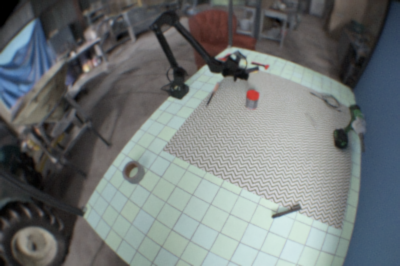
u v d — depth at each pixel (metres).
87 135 1.906
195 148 0.801
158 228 0.617
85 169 1.625
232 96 0.982
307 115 0.888
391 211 0.352
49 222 0.816
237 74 0.861
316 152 0.773
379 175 0.513
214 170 0.741
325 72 2.555
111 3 3.089
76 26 2.642
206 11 1.594
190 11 4.866
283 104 0.945
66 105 2.086
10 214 0.375
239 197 0.679
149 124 0.894
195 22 1.589
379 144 0.573
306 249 0.552
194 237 0.601
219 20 1.807
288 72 1.143
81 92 2.600
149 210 0.655
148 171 0.747
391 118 0.486
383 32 0.450
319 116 0.899
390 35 0.376
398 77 0.402
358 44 1.515
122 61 3.065
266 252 0.562
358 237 0.490
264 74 1.113
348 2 2.331
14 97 1.566
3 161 0.570
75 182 1.535
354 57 2.261
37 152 1.841
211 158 0.771
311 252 0.543
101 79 2.732
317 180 0.699
